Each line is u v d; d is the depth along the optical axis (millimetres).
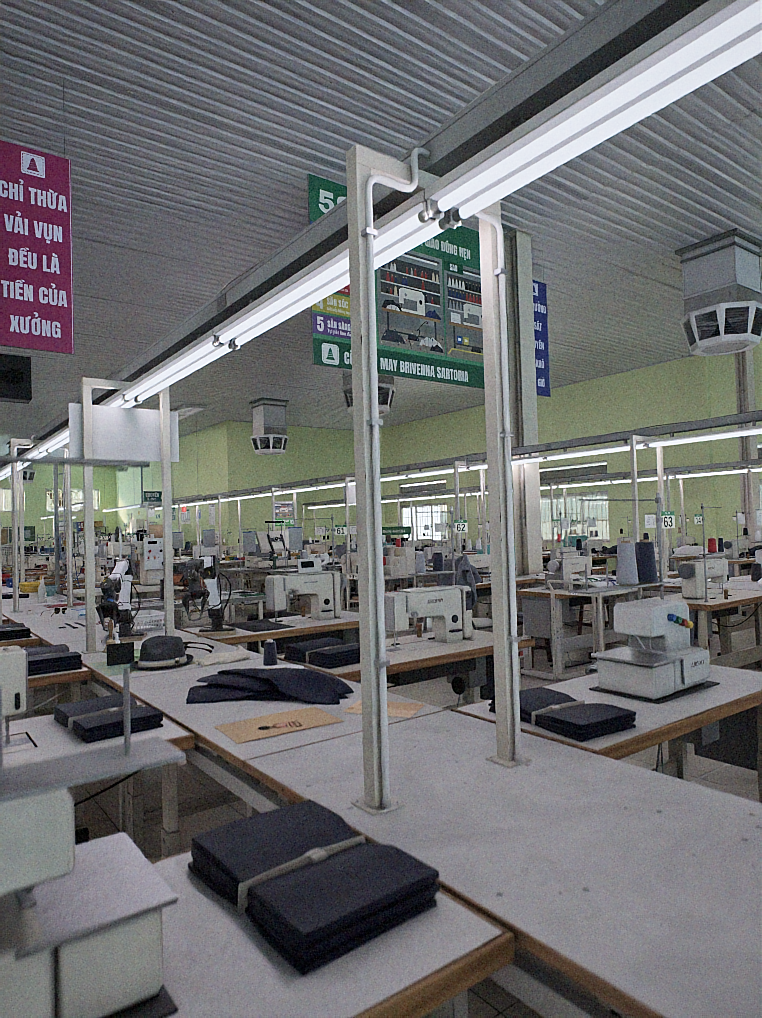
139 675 2747
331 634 4267
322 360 6356
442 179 1454
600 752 1671
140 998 804
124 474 29037
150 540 7201
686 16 1010
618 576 2508
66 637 3859
